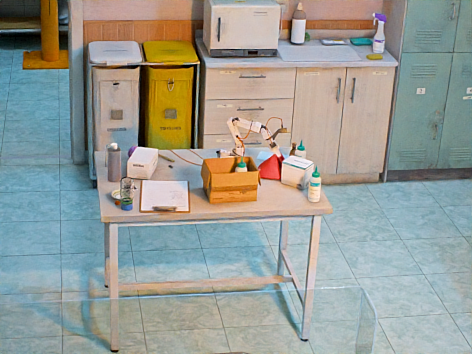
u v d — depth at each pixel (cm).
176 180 458.3
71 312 487.1
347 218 595.3
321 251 556.5
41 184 617.4
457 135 635.0
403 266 545.1
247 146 609.2
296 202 443.3
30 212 582.2
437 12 595.2
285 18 629.3
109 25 610.5
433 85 616.3
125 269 527.9
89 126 592.5
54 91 769.7
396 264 546.8
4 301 492.8
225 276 526.5
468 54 611.0
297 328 484.2
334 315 496.5
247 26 582.3
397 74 610.9
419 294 518.6
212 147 605.4
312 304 505.1
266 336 476.6
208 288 514.6
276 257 547.9
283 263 522.1
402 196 627.0
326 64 592.1
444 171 650.9
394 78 616.4
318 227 447.4
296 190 454.7
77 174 633.4
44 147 670.0
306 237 570.8
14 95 757.8
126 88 591.0
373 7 636.2
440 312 503.3
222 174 432.4
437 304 510.2
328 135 615.5
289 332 480.7
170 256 543.1
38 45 874.2
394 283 527.9
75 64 617.0
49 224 569.8
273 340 473.8
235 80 588.8
